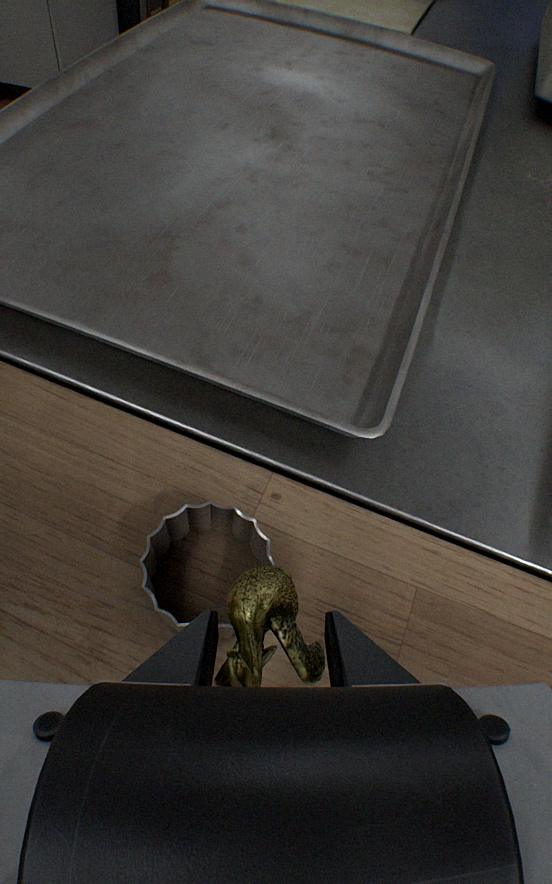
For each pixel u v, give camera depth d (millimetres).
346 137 457
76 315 317
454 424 301
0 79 2073
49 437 273
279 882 51
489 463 290
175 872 51
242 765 61
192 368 280
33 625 224
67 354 303
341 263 363
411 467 284
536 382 325
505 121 519
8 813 73
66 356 302
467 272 374
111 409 286
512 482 284
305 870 51
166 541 241
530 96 567
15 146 411
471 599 248
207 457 276
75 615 228
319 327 329
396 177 429
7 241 348
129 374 299
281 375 306
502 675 230
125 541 248
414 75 553
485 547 264
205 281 341
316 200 400
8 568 236
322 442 287
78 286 330
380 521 266
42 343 305
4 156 403
